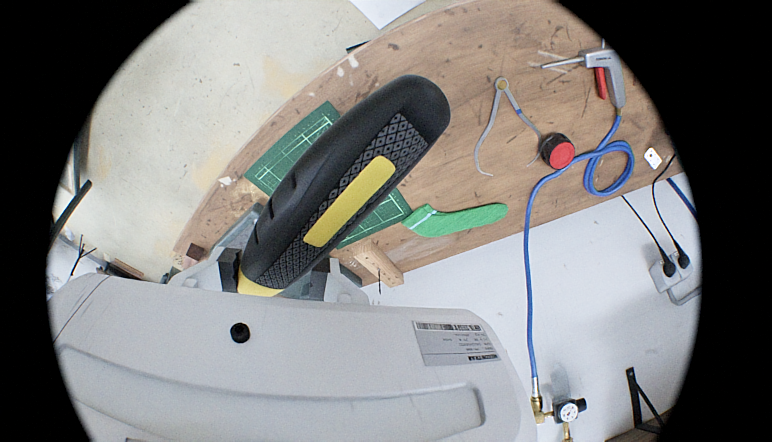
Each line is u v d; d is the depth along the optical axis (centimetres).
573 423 32.0
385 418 5.2
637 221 36.7
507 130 30.2
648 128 18.5
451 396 6.2
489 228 52.7
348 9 51.4
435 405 5.9
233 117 88.8
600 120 22.9
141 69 43.9
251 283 10.0
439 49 20.2
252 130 98.1
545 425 36.0
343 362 6.2
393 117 5.6
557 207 44.6
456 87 25.1
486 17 14.8
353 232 53.1
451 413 5.7
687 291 20.9
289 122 29.5
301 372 5.5
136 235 150.0
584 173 34.2
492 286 59.6
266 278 9.6
